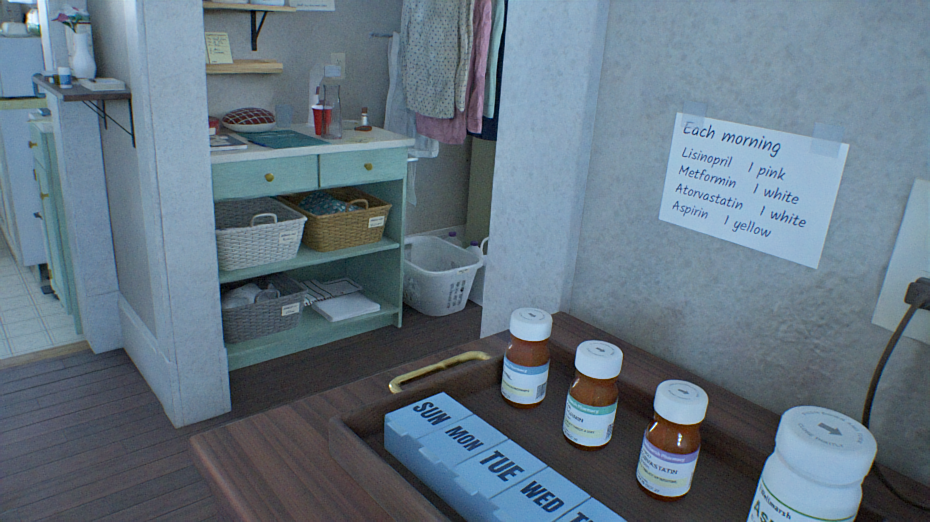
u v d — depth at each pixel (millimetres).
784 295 533
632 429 484
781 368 546
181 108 1828
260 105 2695
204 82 1852
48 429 2067
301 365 2579
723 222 563
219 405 2210
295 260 2539
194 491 1862
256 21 2572
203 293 2047
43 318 2776
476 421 430
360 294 2971
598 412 440
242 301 2603
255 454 436
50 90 1871
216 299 2089
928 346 456
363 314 2828
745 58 521
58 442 2011
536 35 659
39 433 2044
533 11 656
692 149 572
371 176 2571
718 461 451
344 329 2802
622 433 478
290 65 2726
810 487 324
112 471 1909
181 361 2068
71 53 2102
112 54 2007
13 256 3402
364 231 2721
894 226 460
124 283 2447
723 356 587
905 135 444
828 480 320
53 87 1865
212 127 2393
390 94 3011
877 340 483
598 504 362
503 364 528
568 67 636
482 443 408
